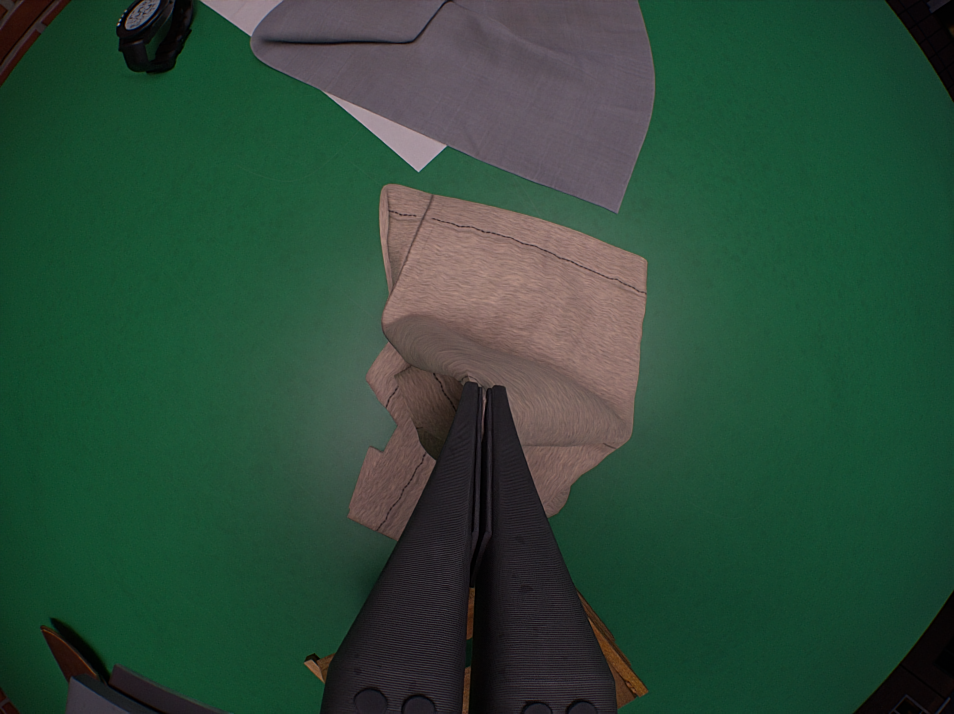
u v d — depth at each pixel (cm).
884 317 26.8
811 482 27.0
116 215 26.2
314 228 26.3
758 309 26.7
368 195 26.3
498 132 26.2
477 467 9.4
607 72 25.7
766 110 26.3
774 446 26.9
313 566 26.9
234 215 26.3
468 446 9.7
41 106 25.6
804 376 26.8
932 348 26.9
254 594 26.9
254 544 26.8
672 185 26.4
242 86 26.0
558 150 26.2
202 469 26.7
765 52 26.1
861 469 27.1
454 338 17.8
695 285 26.6
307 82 25.9
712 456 26.9
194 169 26.1
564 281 25.6
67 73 25.6
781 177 26.4
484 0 25.8
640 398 26.8
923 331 26.9
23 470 26.6
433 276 25.1
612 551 27.0
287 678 27.2
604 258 26.4
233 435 26.6
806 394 26.9
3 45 22.2
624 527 27.0
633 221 26.5
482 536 8.3
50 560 26.8
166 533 26.8
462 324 24.9
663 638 27.2
